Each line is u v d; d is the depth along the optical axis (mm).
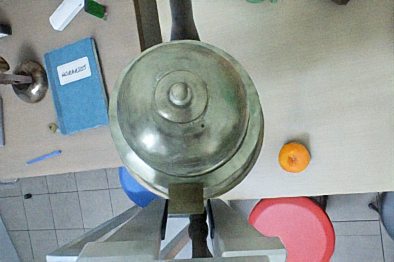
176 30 253
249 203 1351
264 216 870
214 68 112
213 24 566
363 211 1204
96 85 640
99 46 650
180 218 1104
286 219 850
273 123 548
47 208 1739
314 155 531
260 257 99
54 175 1698
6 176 777
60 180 1687
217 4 560
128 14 621
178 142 106
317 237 828
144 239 115
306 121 530
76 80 656
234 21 553
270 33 535
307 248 839
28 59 716
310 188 538
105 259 98
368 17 484
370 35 486
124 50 632
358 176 511
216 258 97
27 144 743
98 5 606
